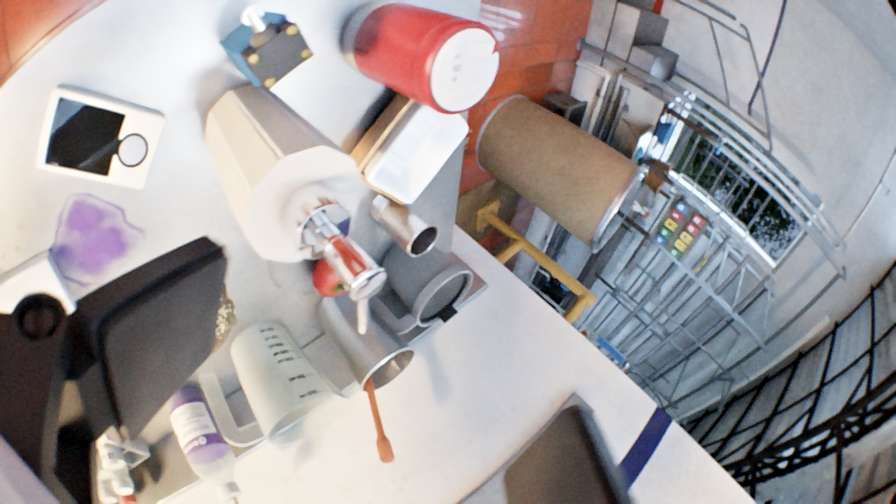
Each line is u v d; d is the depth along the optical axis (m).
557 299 3.773
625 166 1.551
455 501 0.392
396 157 0.366
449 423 0.470
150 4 0.116
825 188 1.623
